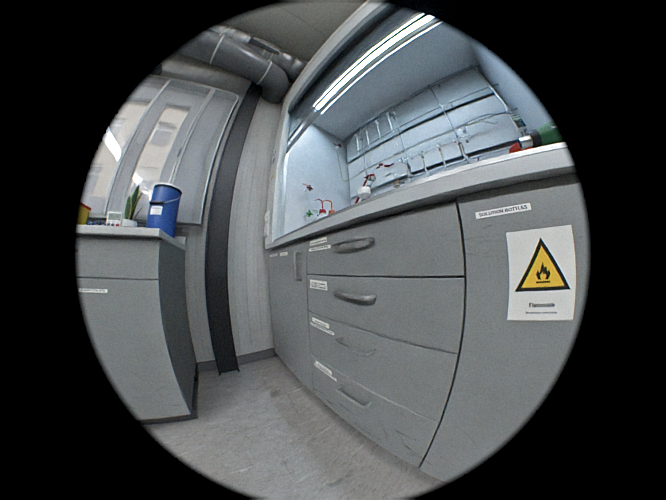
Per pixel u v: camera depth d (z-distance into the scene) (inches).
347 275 18.01
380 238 14.64
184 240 28.76
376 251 14.96
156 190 18.68
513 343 5.41
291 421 18.73
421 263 11.45
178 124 23.29
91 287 6.36
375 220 15.98
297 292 27.45
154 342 11.99
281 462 10.29
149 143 18.85
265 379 30.46
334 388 18.78
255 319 40.76
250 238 42.23
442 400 8.14
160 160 21.88
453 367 8.30
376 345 14.21
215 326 31.01
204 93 26.19
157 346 12.16
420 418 9.02
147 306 12.33
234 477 6.12
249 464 8.81
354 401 13.99
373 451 12.33
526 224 5.44
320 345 21.68
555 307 3.63
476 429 5.07
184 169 26.63
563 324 2.98
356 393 15.51
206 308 32.11
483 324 7.32
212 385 23.76
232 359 32.11
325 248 21.31
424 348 10.48
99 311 6.81
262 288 43.41
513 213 6.09
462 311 8.64
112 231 8.81
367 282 15.67
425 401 9.22
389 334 13.22
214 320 31.12
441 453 6.07
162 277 15.32
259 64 28.28
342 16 21.21
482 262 7.84
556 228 3.82
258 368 34.72
